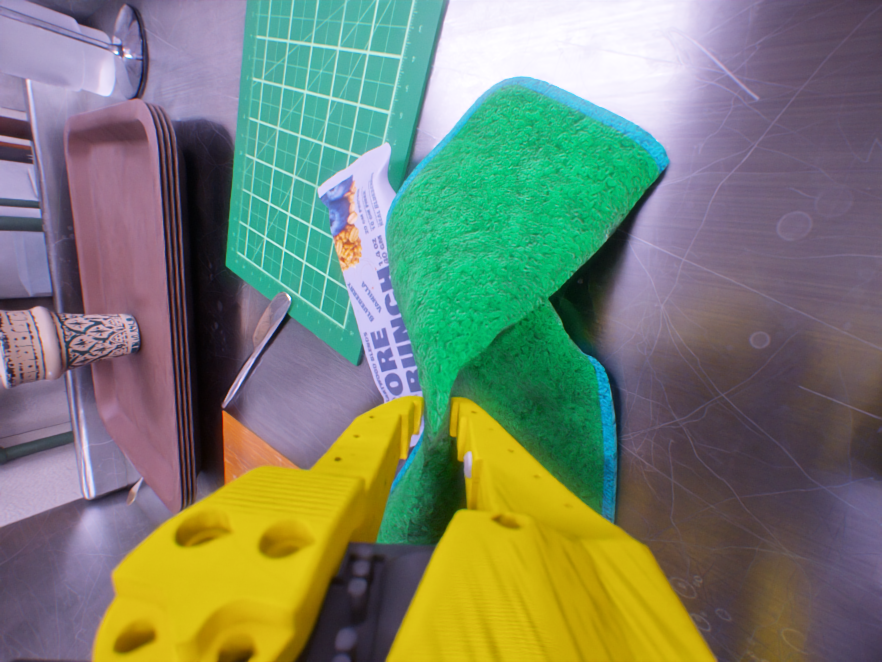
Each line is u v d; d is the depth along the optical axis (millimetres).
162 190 326
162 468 454
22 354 366
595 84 144
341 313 248
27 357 369
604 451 155
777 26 113
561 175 140
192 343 389
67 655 420
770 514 130
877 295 109
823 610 125
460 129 167
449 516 141
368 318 211
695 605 148
